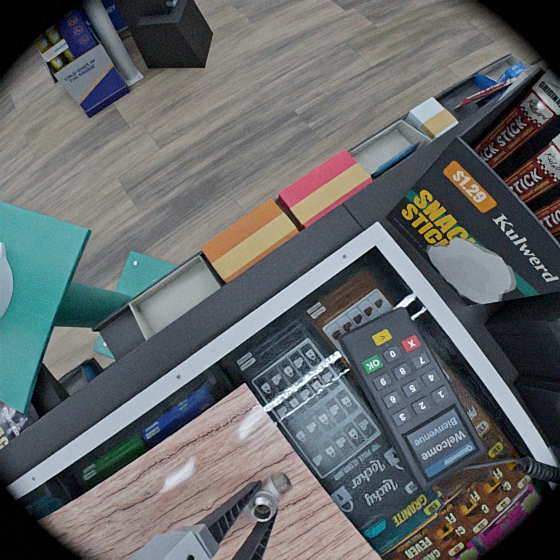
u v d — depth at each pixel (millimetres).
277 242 510
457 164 247
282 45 1599
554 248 217
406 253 403
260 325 336
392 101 1528
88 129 1512
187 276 570
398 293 397
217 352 331
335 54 1586
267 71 1564
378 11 1657
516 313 340
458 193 270
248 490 273
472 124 232
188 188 1442
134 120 1516
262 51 1591
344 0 1674
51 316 469
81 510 299
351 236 407
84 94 1389
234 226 515
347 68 1567
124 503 302
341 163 535
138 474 308
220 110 1520
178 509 302
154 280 1351
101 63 1307
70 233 494
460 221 293
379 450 344
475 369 326
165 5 1186
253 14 1649
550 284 244
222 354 331
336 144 1480
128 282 1350
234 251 507
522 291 281
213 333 385
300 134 1491
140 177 1456
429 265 399
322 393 364
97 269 1375
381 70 1566
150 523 298
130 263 1365
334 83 1548
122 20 1544
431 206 315
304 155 1470
